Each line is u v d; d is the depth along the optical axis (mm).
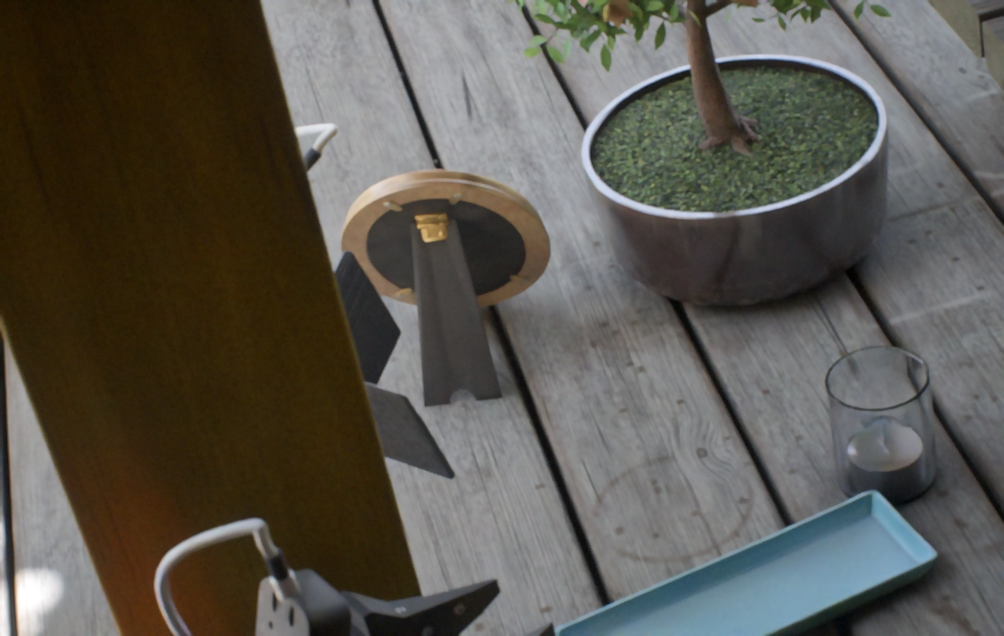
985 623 1509
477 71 2274
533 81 2236
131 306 1113
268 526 1205
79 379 1130
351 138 2210
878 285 1850
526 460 1748
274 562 1064
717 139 1868
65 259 1091
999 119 2023
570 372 1831
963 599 1532
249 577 1222
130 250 1096
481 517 1702
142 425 1153
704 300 1840
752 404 1752
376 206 1760
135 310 1115
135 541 1193
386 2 2442
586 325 1880
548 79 2234
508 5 2382
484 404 1817
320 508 1206
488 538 1680
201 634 1237
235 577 1220
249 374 1150
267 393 1159
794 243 1796
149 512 1184
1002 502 1610
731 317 1851
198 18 1037
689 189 1832
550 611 1602
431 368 1819
